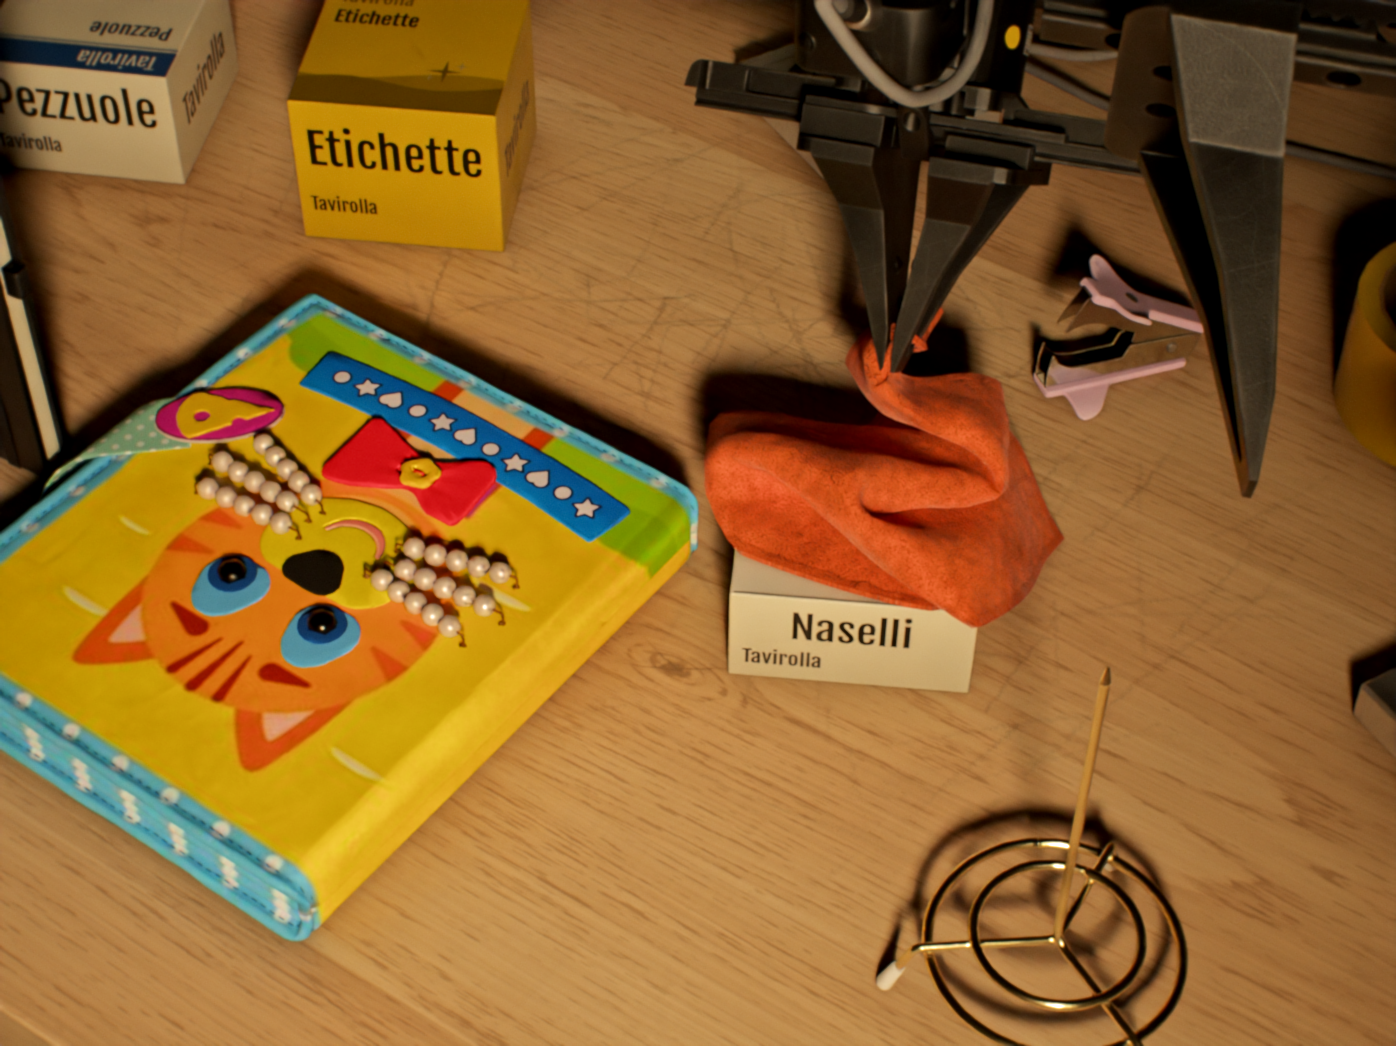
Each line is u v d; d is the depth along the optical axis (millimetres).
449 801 826
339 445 898
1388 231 1041
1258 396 418
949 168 809
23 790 828
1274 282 419
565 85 1109
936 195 818
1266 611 889
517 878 804
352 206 1018
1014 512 874
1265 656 874
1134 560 906
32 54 1027
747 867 808
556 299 1006
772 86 857
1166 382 974
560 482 884
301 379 923
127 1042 760
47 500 878
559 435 903
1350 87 444
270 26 1140
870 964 782
